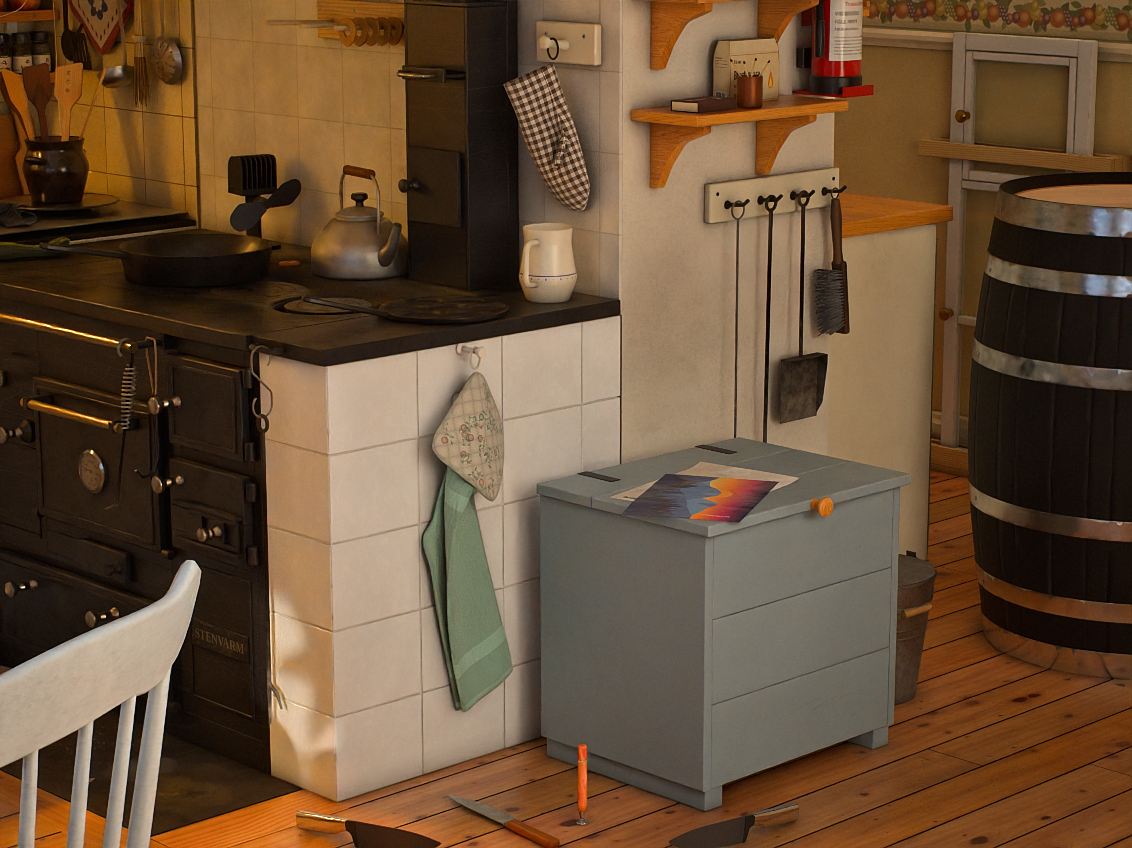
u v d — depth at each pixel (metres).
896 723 4.963
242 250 5.219
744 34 4.974
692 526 4.395
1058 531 5.171
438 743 4.705
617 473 4.736
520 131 4.973
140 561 4.887
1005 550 5.294
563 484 4.656
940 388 7.022
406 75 4.875
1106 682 5.203
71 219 5.651
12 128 6.087
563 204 4.875
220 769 4.717
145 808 2.631
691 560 4.424
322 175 5.430
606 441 4.887
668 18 4.758
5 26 6.064
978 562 5.441
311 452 4.454
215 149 5.686
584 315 4.782
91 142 6.029
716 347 5.059
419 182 4.988
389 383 4.488
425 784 4.645
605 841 4.377
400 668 4.612
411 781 4.660
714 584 4.425
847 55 5.012
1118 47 6.428
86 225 5.702
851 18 5.000
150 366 4.764
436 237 4.996
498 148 4.945
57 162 5.672
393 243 5.022
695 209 4.956
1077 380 5.086
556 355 4.759
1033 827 4.436
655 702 4.542
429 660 4.657
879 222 5.410
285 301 4.854
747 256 5.080
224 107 5.639
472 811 4.515
